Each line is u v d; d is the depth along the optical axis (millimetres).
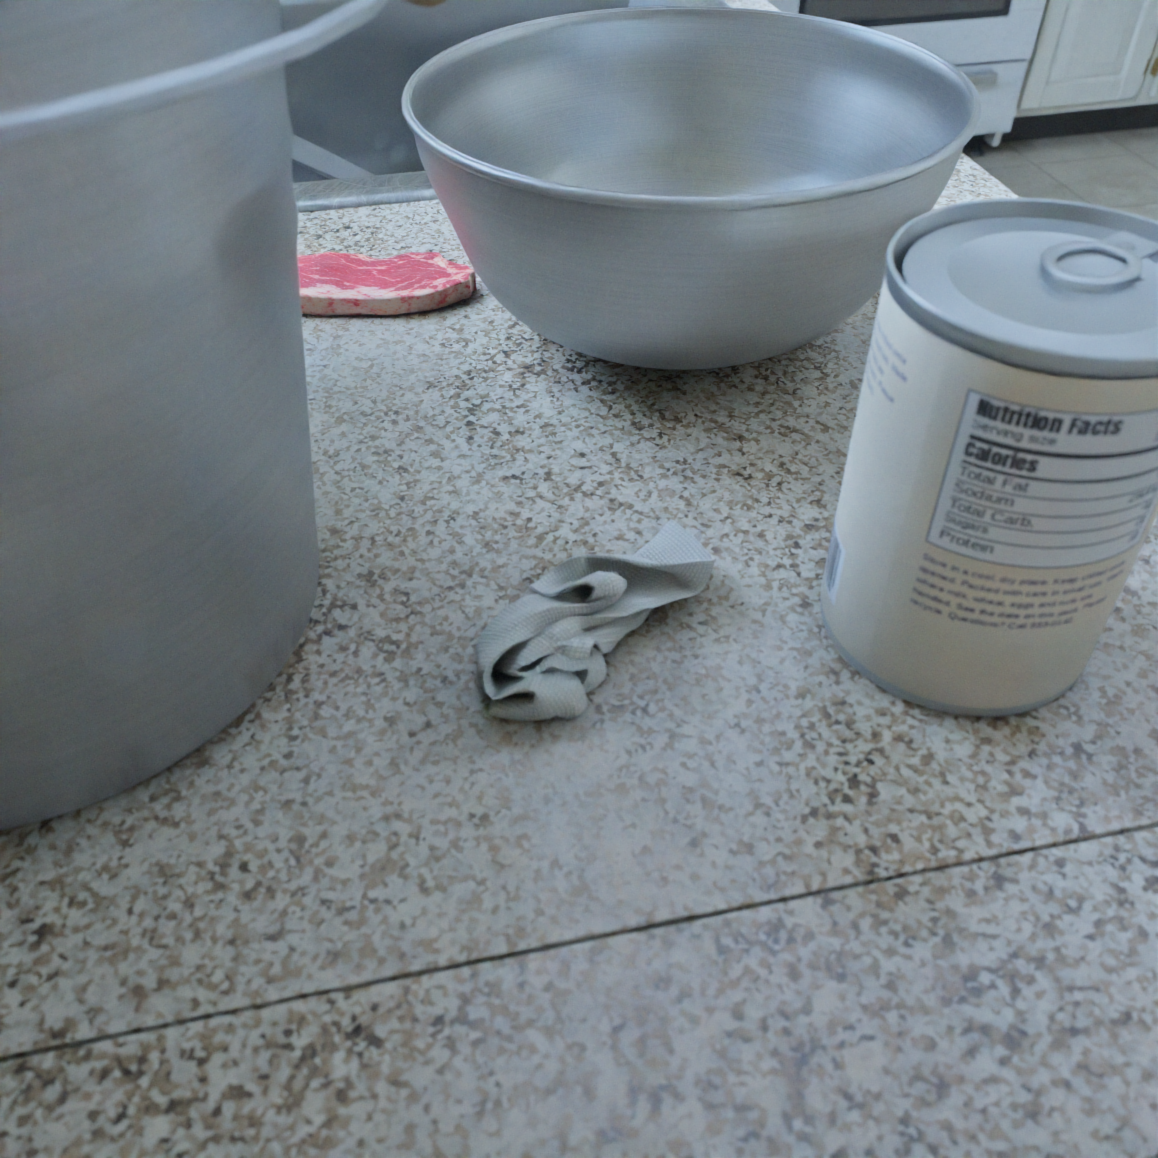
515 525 342
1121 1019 220
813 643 301
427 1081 213
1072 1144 203
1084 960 230
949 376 224
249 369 227
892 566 262
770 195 304
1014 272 239
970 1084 211
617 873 247
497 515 346
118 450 202
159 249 188
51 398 185
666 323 345
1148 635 302
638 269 326
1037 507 231
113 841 255
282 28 819
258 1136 205
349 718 283
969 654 264
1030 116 2971
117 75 166
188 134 184
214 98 188
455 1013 223
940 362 224
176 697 254
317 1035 220
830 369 410
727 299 335
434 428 384
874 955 231
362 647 302
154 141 178
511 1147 203
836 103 442
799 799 262
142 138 175
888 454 249
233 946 235
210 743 277
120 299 184
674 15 452
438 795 264
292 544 276
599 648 287
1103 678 290
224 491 234
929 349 225
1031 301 229
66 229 171
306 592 297
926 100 403
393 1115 208
